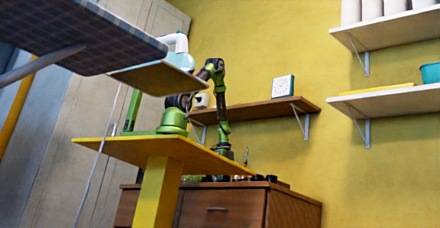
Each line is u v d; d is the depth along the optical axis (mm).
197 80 1302
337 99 2076
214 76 2166
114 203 2618
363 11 2263
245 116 2619
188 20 3459
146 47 1124
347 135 2249
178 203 2126
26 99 2814
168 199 1700
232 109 2542
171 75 1300
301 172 2305
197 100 2938
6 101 2832
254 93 2756
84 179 2512
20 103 2806
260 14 3067
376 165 2089
